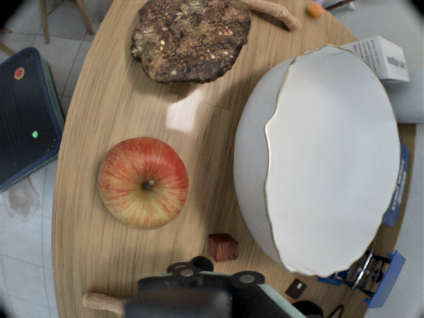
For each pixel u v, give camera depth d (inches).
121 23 7.52
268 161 6.50
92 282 8.08
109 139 8.02
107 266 8.34
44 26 25.68
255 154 7.08
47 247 35.55
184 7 7.06
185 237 9.64
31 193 33.71
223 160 9.98
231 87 9.79
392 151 11.02
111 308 7.61
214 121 9.64
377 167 12.02
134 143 6.35
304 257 10.31
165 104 8.74
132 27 7.74
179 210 6.90
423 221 13.12
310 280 13.52
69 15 31.98
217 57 7.04
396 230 15.08
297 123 10.83
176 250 9.53
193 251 9.85
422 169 14.11
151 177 6.51
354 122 12.33
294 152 10.91
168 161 6.45
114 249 8.43
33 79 24.12
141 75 8.22
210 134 9.63
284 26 10.67
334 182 12.47
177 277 5.61
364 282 13.14
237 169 8.15
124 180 5.95
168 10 7.09
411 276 12.59
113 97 7.89
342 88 11.18
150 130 8.63
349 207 12.52
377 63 9.06
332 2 25.72
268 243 7.36
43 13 22.31
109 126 7.97
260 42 10.16
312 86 11.01
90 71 7.36
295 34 11.02
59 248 7.44
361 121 12.09
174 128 9.00
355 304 16.36
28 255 33.53
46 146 26.49
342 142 12.48
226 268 10.64
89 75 7.37
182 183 6.68
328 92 11.47
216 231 10.20
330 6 23.88
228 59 7.05
